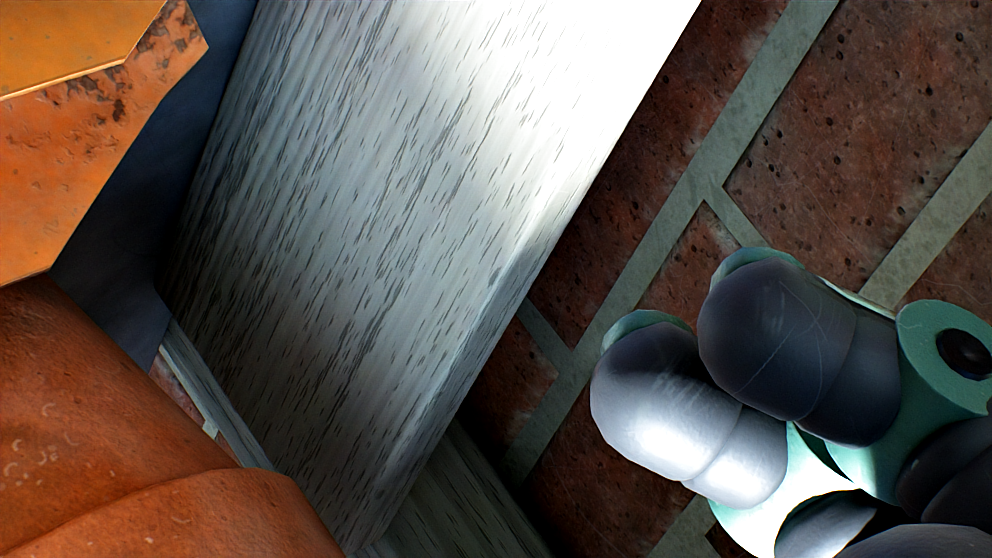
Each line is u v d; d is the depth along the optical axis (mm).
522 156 583
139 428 602
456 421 781
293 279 693
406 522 749
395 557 741
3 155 596
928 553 130
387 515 721
